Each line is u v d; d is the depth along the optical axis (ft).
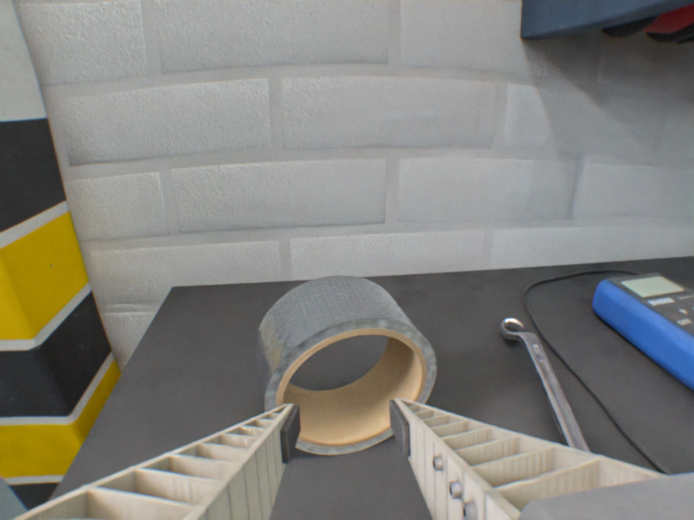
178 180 1.279
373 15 1.128
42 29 1.019
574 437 0.670
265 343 0.663
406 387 0.736
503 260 1.554
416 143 1.320
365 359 0.989
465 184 1.401
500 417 0.786
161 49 1.095
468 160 1.365
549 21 1.008
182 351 1.008
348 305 0.629
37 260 1.042
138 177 1.257
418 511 0.593
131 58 1.092
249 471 0.214
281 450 0.328
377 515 0.589
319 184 1.345
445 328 1.112
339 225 1.420
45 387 1.065
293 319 0.638
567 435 0.673
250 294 1.307
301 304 0.661
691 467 0.621
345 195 1.371
